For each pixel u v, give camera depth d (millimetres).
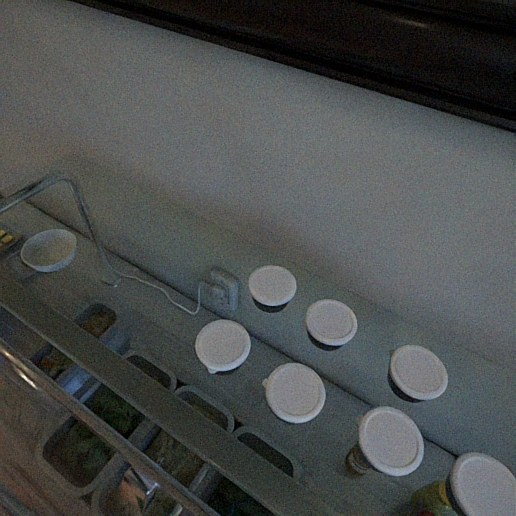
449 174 478
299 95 523
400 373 494
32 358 924
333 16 416
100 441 860
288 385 476
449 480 430
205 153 702
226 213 780
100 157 916
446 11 371
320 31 432
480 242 512
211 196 772
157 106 694
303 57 471
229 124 626
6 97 987
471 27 362
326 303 563
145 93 690
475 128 429
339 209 610
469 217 498
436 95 415
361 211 589
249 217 748
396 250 599
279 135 584
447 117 438
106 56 686
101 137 859
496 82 371
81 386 938
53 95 860
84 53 713
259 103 568
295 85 517
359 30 409
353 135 516
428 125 455
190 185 788
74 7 653
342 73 452
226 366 488
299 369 491
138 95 704
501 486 411
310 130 549
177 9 519
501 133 418
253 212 732
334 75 458
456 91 400
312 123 540
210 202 787
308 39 446
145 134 765
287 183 637
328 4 413
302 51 475
